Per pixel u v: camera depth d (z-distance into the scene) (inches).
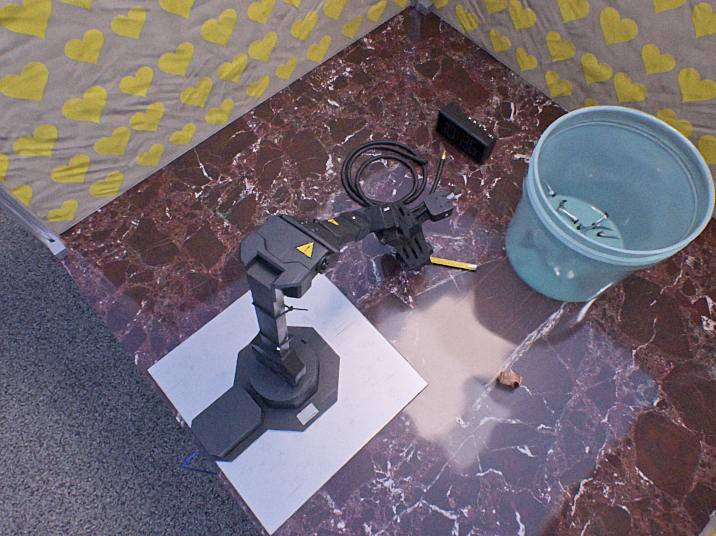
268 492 36.38
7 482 66.14
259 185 47.77
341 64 54.07
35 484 66.06
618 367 40.82
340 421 38.42
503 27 51.18
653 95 43.56
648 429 38.87
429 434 38.64
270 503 36.09
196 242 45.27
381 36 55.79
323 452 37.51
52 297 76.70
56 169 40.62
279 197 47.23
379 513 36.40
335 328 41.43
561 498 36.86
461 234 45.72
